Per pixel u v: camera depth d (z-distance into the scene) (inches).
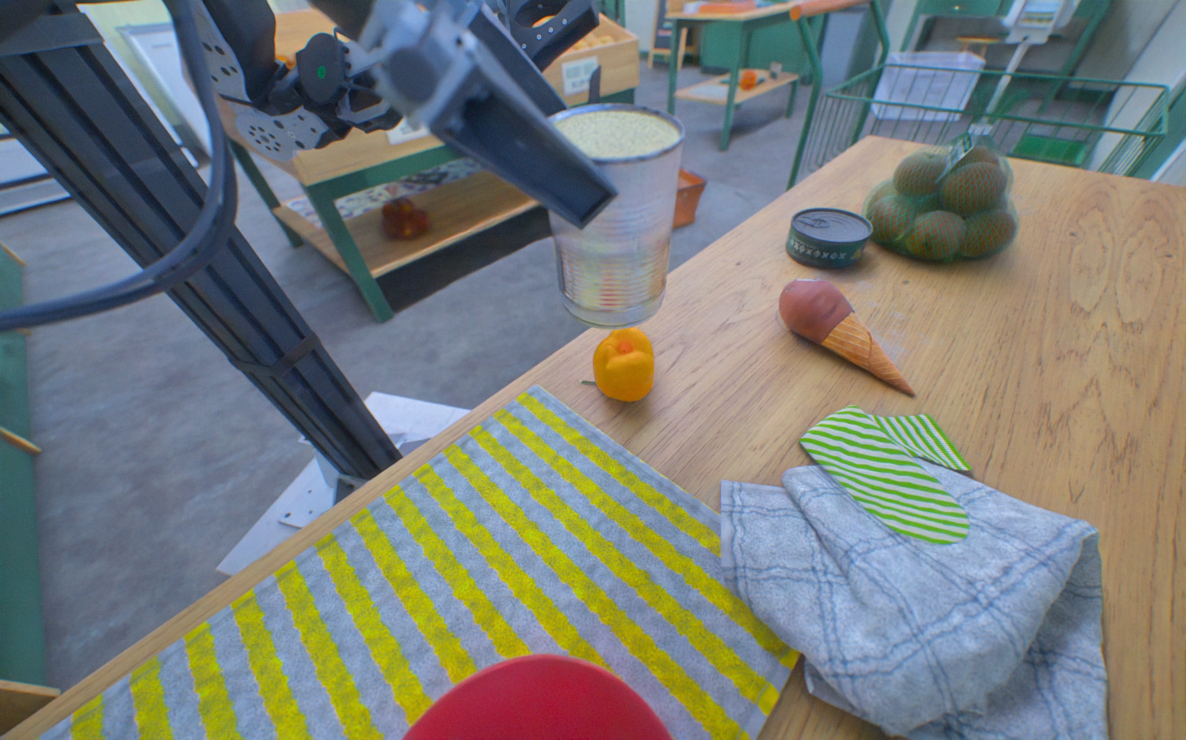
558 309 71.75
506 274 80.61
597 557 11.75
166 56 121.05
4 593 38.36
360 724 9.36
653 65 227.32
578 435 14.80
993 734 8.65
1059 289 19.81
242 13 15.49
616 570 11.47
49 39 10.67
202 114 131.34
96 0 12.05
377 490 13.74
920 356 17.04
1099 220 24.31
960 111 35.27
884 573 9.47
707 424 15.06
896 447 12.94
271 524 25.97
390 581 11.54
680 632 10.34
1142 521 11.93
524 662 8.23
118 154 12.28
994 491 11.62
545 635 10.43
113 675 10.37
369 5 5.69
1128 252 21.79
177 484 50.01
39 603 40.63
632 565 11.54
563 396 16.34
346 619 10.91
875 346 15.95
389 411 32.21
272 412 57.64
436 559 11.91
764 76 138.10
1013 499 11.27
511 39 8.81
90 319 75.94
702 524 12.28
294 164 52.05
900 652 8.47
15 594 39.19
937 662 8.58
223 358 66.39
